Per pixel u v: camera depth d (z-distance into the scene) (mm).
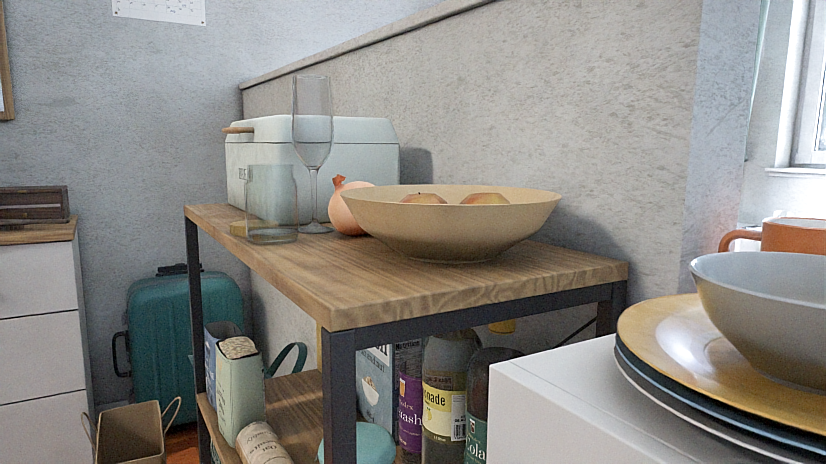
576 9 636
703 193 550
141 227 1961
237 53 2041
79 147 1829
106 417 1446
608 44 601
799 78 3645
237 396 915
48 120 1774
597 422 323
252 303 2187
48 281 1470
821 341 279
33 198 1628
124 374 1867
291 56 2146
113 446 1463
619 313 588
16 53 1707
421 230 517
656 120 557
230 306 1887
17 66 1713
